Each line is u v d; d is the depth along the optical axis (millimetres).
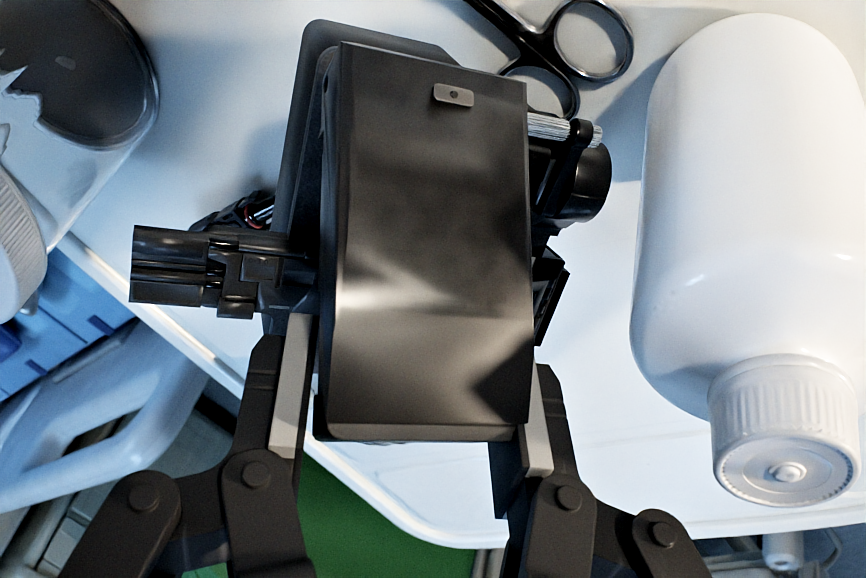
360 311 136
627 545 137
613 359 322
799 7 193
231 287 185
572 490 138
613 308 298
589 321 308
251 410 143
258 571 113
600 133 180
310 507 1250
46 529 1874
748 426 127
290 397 143
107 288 376
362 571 1221
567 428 156
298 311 195
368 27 232
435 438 144
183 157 295
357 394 136
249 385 148
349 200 139
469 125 153
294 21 237
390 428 139
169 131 286
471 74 157
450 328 143
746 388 132
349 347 136
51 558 1851
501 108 158
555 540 131
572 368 334
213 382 2306
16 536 2012
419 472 445
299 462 139
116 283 371
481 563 1713
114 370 1051
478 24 222
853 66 201
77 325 1041
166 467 2160
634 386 332
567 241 278
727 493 379
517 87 161
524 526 142
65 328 1060
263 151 282
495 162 154
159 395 832
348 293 136
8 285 213
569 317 309
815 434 120
